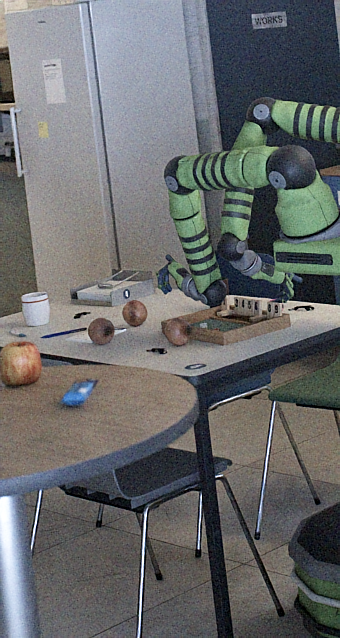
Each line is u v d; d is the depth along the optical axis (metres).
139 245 7.253
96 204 7.146
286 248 3.773
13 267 7.826
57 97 7.264
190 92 7.520
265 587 4.337
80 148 7.184
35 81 7.375
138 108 7.284
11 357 2.632
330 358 6.878
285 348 4.049
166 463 4.114
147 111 7.323
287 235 3.785
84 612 4.306
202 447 3.894
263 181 3.779
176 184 4.015
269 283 5.006
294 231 3.755
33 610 2.442
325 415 5.984
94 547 4.816
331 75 6.885
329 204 3.757
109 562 4.671
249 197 4.161
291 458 5.490
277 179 3.731
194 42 7.507
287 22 7.042
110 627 4.182
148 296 4.939
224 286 4.202
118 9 7.225
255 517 4.920
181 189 4.024
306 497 5.055
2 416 2.456
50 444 2.266
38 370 2.653
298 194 3.726
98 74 7.127
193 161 3.976
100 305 4.870
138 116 7.282
